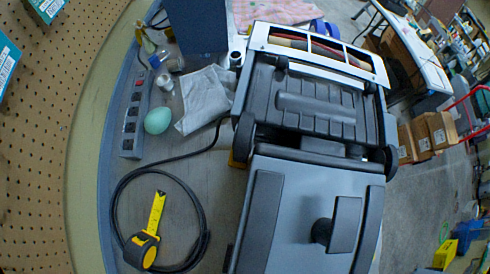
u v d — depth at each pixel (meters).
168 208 0.350
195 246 0.311
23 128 0.107
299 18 0.538
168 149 0.397
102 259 0.252
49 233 0.119
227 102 0.410
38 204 0.117
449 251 0.572
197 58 0.491
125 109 0.433
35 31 0.093
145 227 0.330
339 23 1.897
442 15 1.425
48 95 0.166
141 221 0.334
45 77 0.152
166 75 0.427
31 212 0.093
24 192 0.090
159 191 0.354
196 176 0.378
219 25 0.401
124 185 0.356
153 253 0.288
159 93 0.449
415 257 0.869
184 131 0.390
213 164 0.388
